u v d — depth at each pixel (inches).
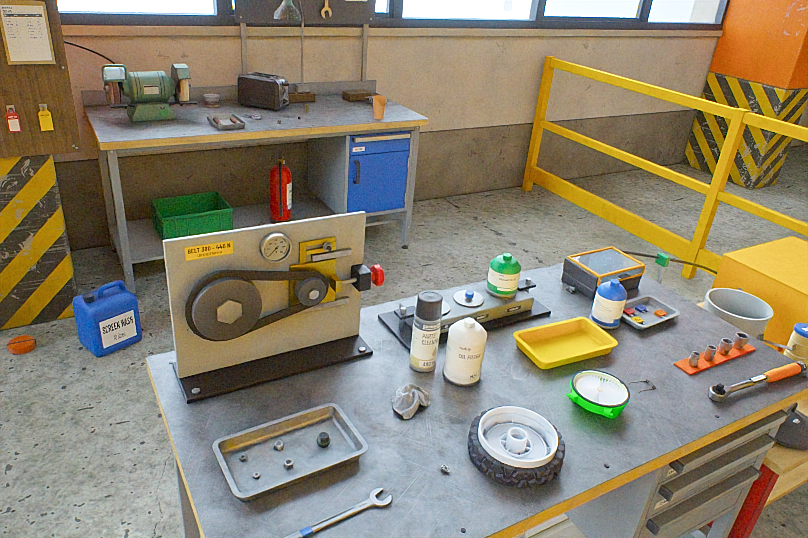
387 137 143.07
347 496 46.27
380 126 140.65
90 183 143.19
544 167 213.21
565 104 205.16
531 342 65.97
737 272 93.32
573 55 197.59
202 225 141.12
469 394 57.82
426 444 51.67
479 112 189.19
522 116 198.31
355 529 43.76
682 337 69.43
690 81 230.97
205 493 45.53
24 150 105.80
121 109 133.33
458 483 48.20
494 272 68.67
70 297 121.47
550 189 197.98
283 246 54.34
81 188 142.71
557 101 202.84
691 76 230.01
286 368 58.42
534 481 47.96
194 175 154.36
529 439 51.83
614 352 65.78
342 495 46.32
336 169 146.94
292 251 55.88
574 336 67.64
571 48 195.92
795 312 86.82
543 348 65.15
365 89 164.49
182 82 126.94
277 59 151.83
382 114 141.93
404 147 148.00
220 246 52.15
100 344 111.93
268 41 148.87
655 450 53.11
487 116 191.38
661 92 157.10
